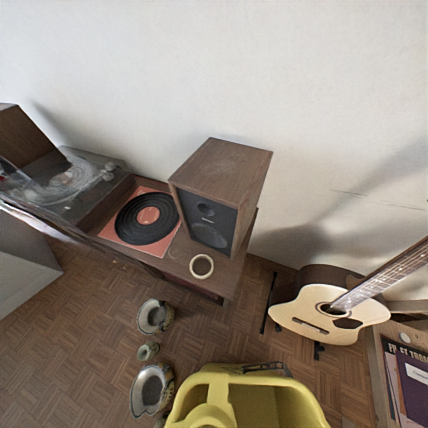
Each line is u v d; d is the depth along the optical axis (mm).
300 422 588
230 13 322
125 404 795
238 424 733
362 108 356
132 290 1111
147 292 1099
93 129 761
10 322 1025
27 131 779
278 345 905
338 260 825
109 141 785
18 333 989
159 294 1088
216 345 916
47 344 950
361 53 299
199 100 475
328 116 389
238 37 344
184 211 475
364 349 880
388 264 420
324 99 368
